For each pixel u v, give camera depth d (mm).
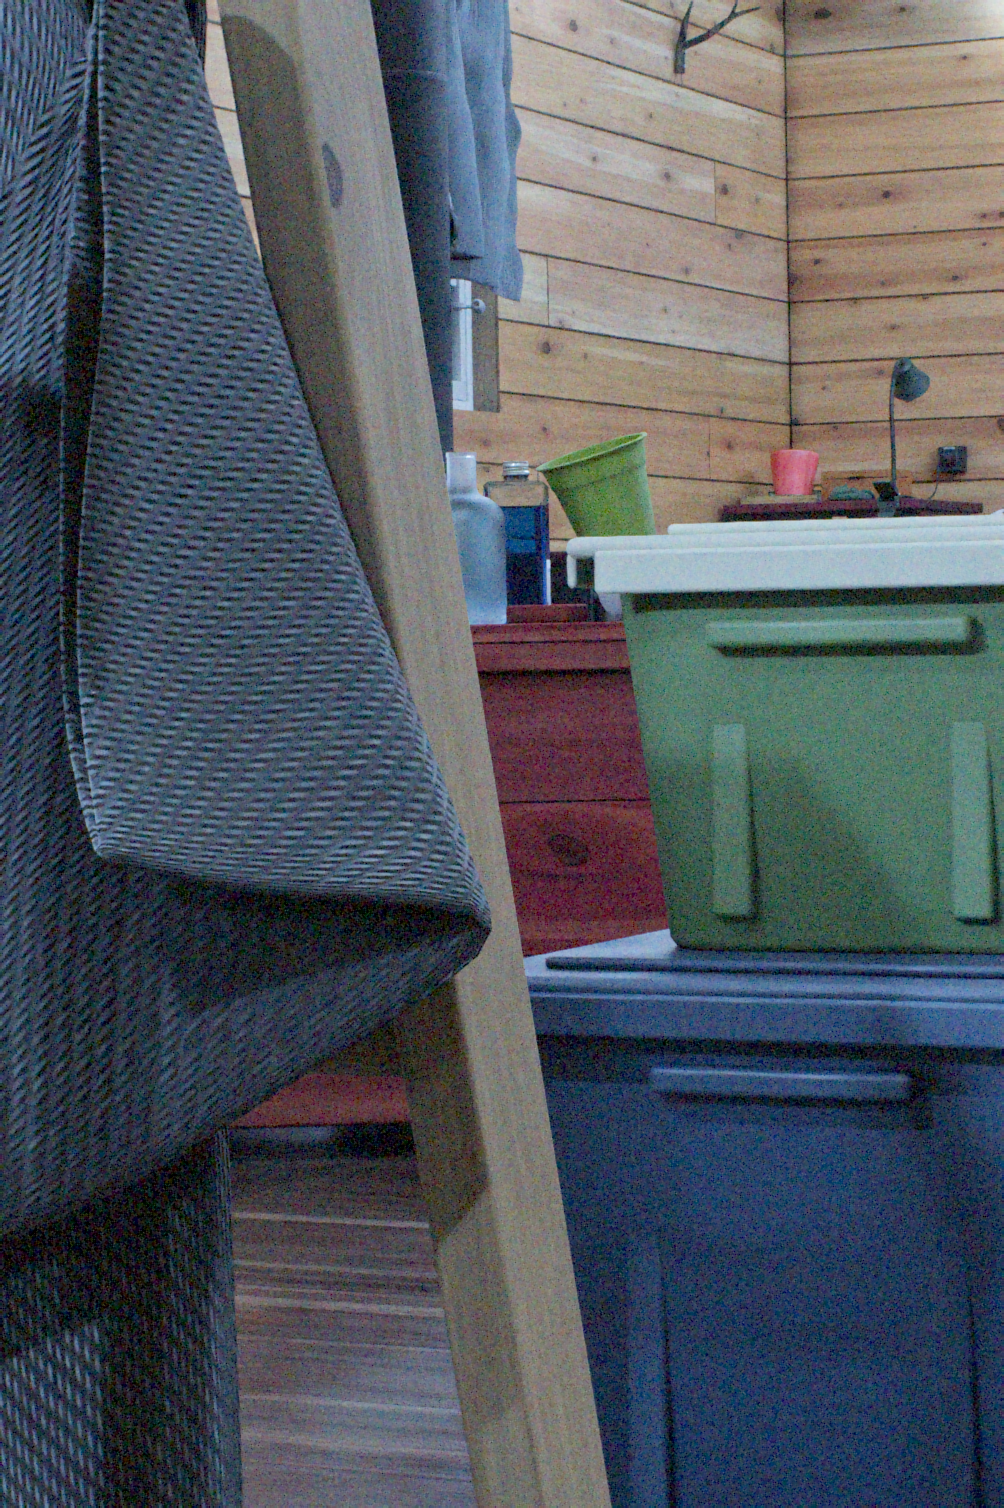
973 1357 2013
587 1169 2100
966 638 2046
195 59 686
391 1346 2745
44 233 701
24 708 697
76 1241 750
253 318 690
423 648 734
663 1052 2072
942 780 2077
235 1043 696
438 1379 2621
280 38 691
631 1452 2098
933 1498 2034
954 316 8494
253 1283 3024
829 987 2014
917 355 8534
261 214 705
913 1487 2038
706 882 2135
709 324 8232
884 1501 2046
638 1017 2052
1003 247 8441
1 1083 706
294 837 675
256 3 690
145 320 667
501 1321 771
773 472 8337
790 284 8657
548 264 7481
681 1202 2078
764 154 8530
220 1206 737
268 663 684
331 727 687
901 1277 2028
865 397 8591
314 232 702
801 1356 2057
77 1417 751
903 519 2099
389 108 5403
